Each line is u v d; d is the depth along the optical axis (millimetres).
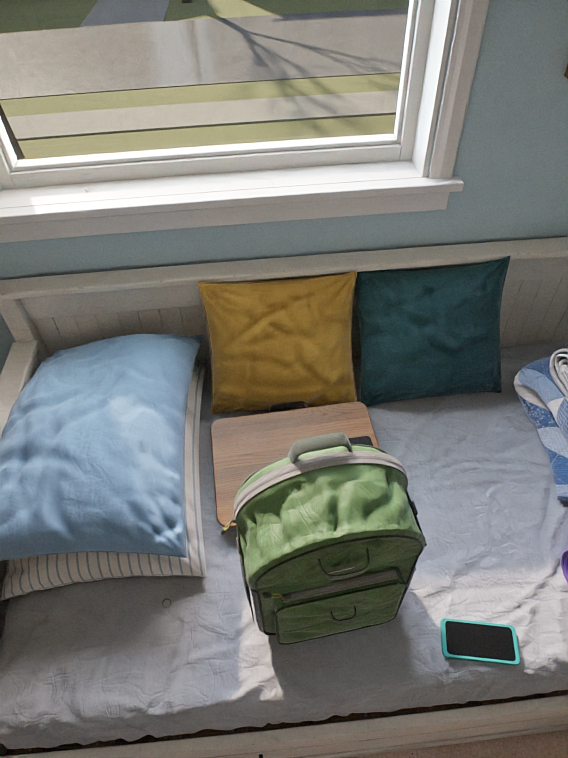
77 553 1129
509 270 1493
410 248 1440
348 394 1484
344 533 765
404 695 1045
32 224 1299
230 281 1392
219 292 1371
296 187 1293
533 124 1238
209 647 1088
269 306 1386
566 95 1194
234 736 1109
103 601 1157
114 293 1431
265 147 1340
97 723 1013
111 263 1417
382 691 1035
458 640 1068
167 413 1207
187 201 1263
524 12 1064
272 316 1391
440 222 1414
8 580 1138
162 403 1217
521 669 1049
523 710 1124
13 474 1085
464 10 1044
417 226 1417
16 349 1466
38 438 1111
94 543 1048
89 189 1323
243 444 1361
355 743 1209
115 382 1244
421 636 1091
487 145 1267
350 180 1311
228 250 1420
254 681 1038
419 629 1100
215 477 1302
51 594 1172
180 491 1128
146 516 1060
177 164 1336
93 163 1326
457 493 1316
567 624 1096
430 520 1267
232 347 1411
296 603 896
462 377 1452
